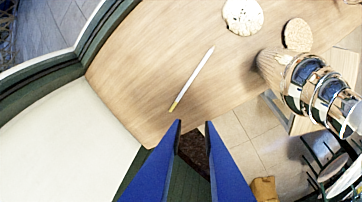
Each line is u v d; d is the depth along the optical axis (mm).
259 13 203
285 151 1103
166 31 259
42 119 176
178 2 227
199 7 228
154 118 369
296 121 410
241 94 302
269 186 1178
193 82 305
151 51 284
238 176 57
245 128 1027
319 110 86
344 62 261
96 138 297
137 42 277
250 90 294
